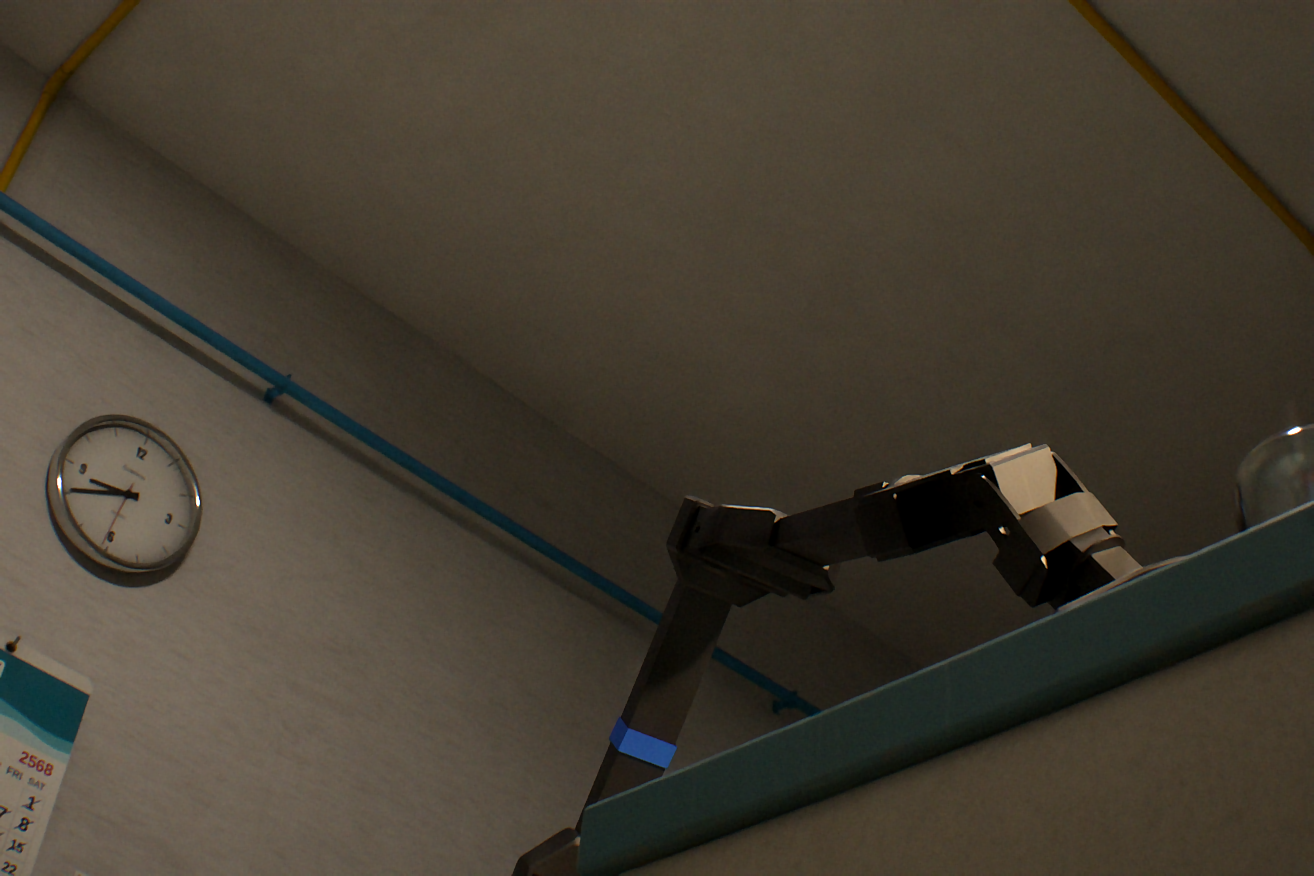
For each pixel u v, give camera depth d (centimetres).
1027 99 299.5
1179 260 323.5
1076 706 62.0
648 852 73.9
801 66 298.8
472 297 347.6
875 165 313.4
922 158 311.2
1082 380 349.5
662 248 333.1
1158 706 59.3
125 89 315.9
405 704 305.9
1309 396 347.4
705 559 122.4
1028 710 62.9
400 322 353.4
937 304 337.5
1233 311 331.9
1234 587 58.6
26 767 245.6
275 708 285.2
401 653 311.1
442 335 356.6
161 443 291.5
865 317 341.8
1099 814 58.4
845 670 405.8
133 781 259.0
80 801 250.8
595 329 351.1
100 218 308.5
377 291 348.9
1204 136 298.6
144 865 253.2
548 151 317.9
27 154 303.0
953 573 400.7
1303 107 295.2
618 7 293.2
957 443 366.9
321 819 280.8
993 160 310.1
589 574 348.2
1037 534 90.9
